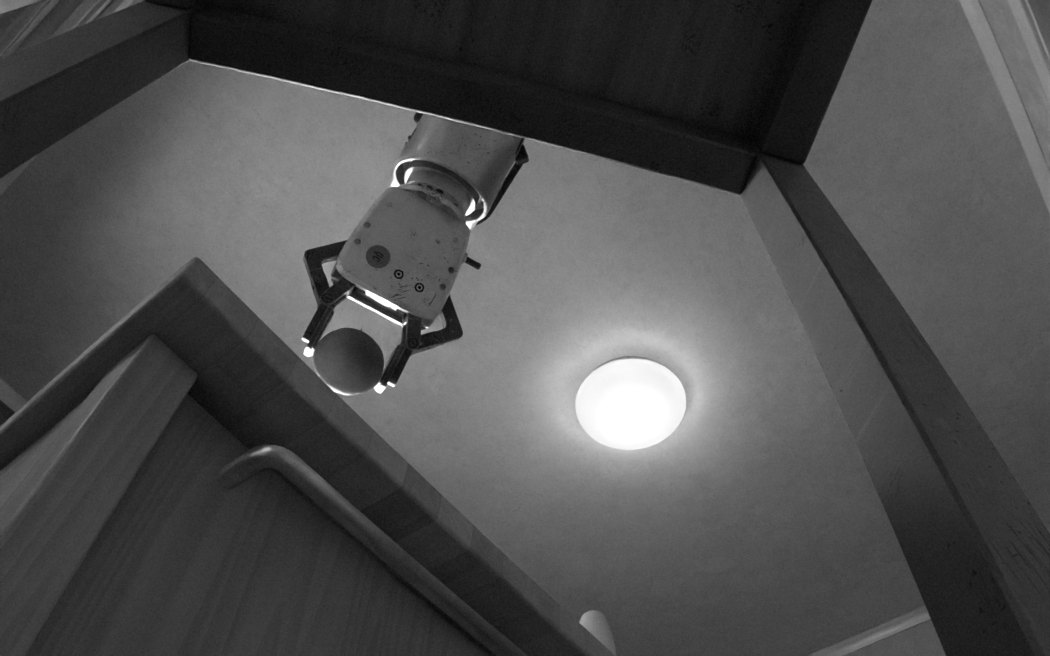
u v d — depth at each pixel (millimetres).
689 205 2325
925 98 2118
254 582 552
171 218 2401
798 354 2584
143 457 498
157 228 2421
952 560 216
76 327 2629
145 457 500
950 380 282
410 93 455
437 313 706
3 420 2870
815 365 2604
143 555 486
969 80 2082
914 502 242
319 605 594
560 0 451
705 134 474
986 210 2285
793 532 3013
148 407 522
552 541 3076
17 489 461
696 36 459
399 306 697
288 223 2400
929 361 291
